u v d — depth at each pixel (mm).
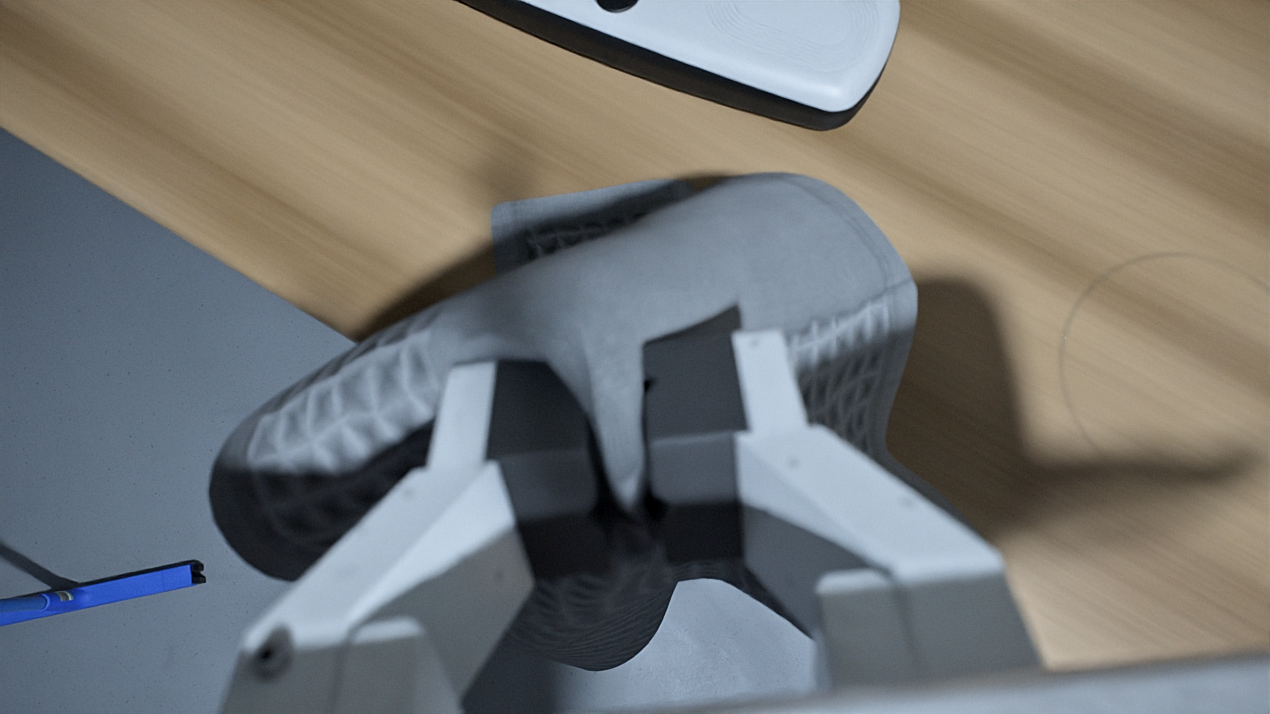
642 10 223
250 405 1039
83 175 247
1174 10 238
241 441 123
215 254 240
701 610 968
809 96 220
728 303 110
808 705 51
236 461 122
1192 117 232
